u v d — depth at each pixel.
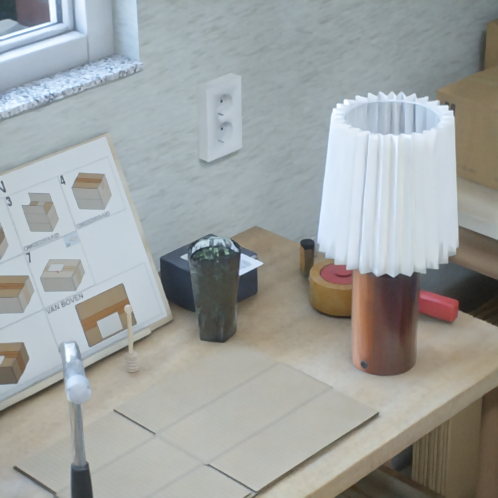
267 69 2.514
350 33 2.651
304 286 2.414
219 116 2.424
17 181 2.148
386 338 2.135
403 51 2.788
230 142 2.465
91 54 2.280
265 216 2.637
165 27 2.302
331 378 2.162
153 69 2.311
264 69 2.508
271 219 2.653
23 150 2.166
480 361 2.200
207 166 2.478
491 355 2.215
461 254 2.695
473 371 2.176
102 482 1.929
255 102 2.518
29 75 2.202
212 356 2.206
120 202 2.266
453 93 2.697
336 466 1.967
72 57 2.253
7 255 2.125
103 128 2.271
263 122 2.550
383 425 2.052
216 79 2.419
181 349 2.240
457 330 2.282
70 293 2.189
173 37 2.322
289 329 2.290
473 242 2.664
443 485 3.033
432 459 3.026
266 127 2.560
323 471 1.957
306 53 2.577
